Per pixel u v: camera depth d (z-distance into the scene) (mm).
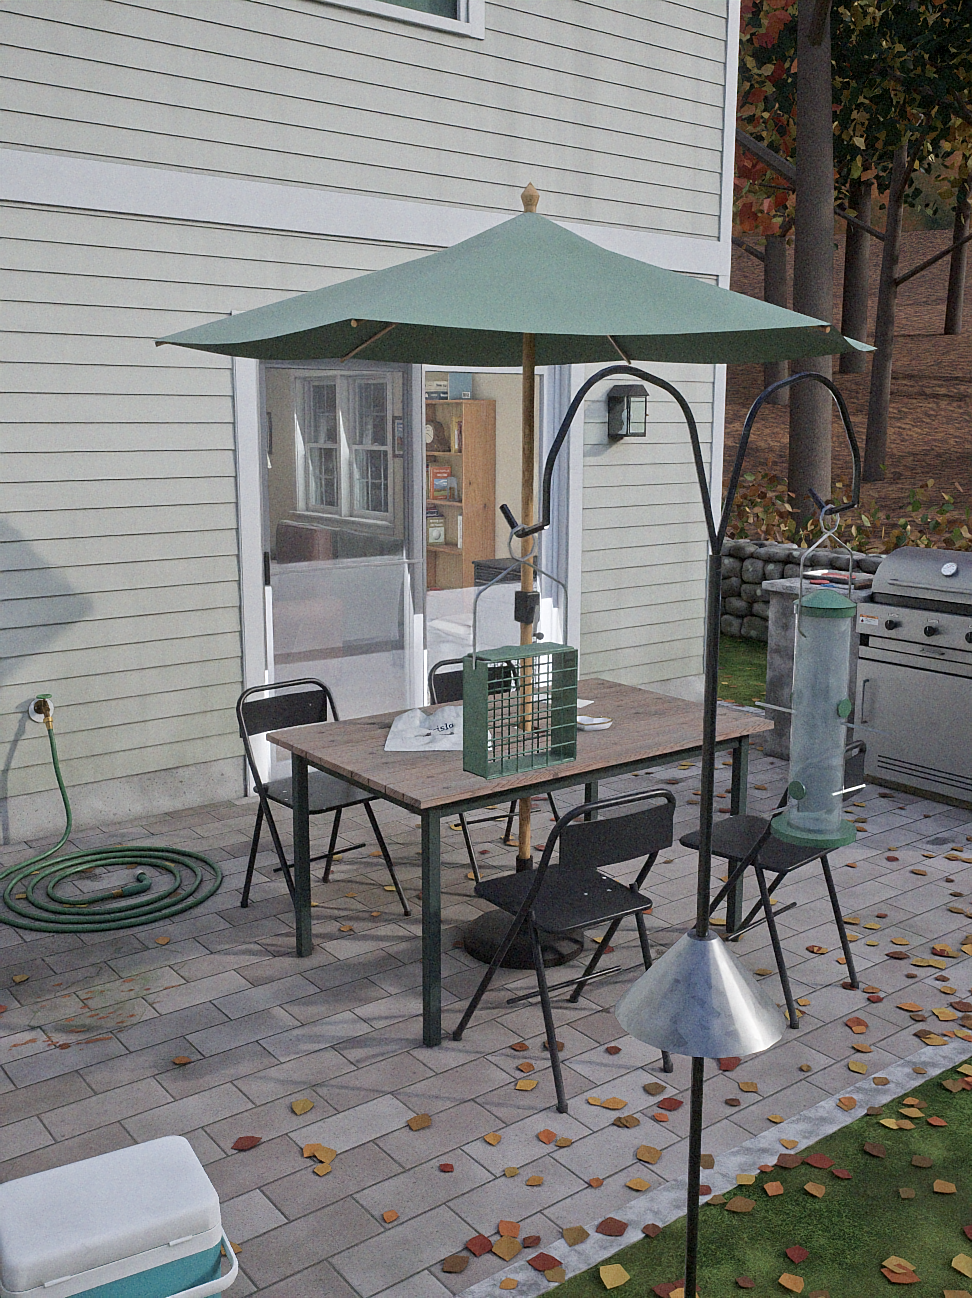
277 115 5241
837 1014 3596
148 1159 2316
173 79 4955
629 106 6414
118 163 4869
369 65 5473
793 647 6123
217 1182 2802
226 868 4732
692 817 5351
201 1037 3450
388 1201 2736
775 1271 2522
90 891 4502
